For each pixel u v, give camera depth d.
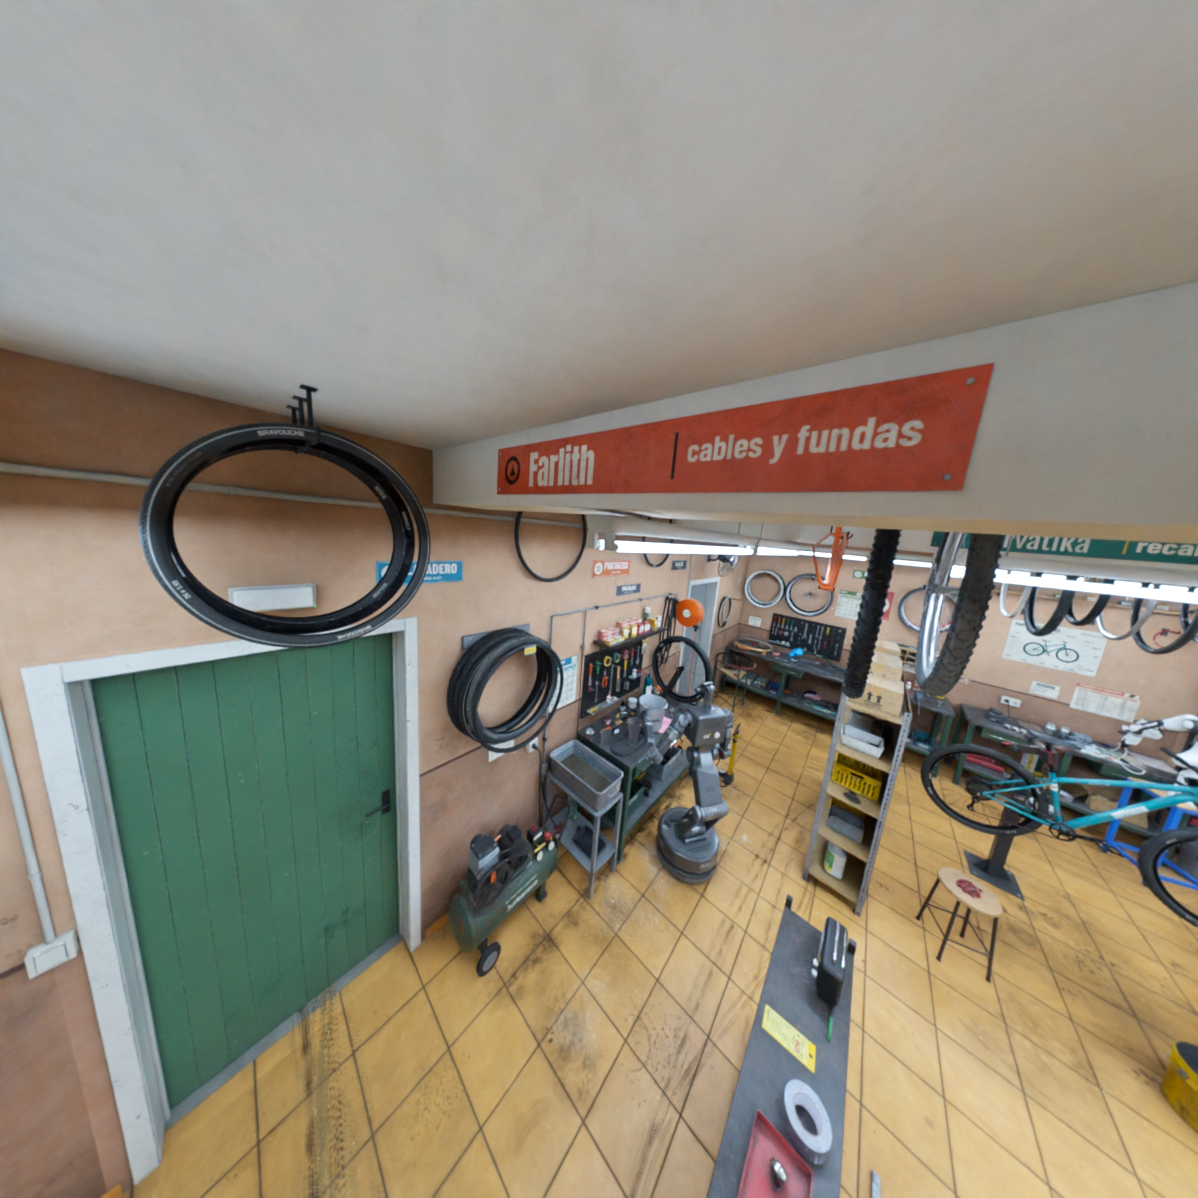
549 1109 1.558
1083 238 0.326
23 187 0.377
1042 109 0.238
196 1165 1.353
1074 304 0.407
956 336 0.478
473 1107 1.545
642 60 0.231
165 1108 1.429
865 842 2.606
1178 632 3.261
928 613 1.258
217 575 1.205
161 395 1.052
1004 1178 1.488
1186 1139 1.637
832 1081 1.152
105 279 0.532
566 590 2.598
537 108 0.263
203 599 0.833
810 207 0.320
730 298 0.449
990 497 0.467
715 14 0.208
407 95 0.263
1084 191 0.286
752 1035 1.243
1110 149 0.256
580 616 2.778
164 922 1.355
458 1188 1.355
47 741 0.997
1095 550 1.935
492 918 2.014
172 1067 1.445
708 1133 1.533
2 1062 1.035
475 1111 1.535
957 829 3.416
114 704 1.173
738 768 4.039
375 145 0.301
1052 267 0.360
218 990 1.520
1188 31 0.198
